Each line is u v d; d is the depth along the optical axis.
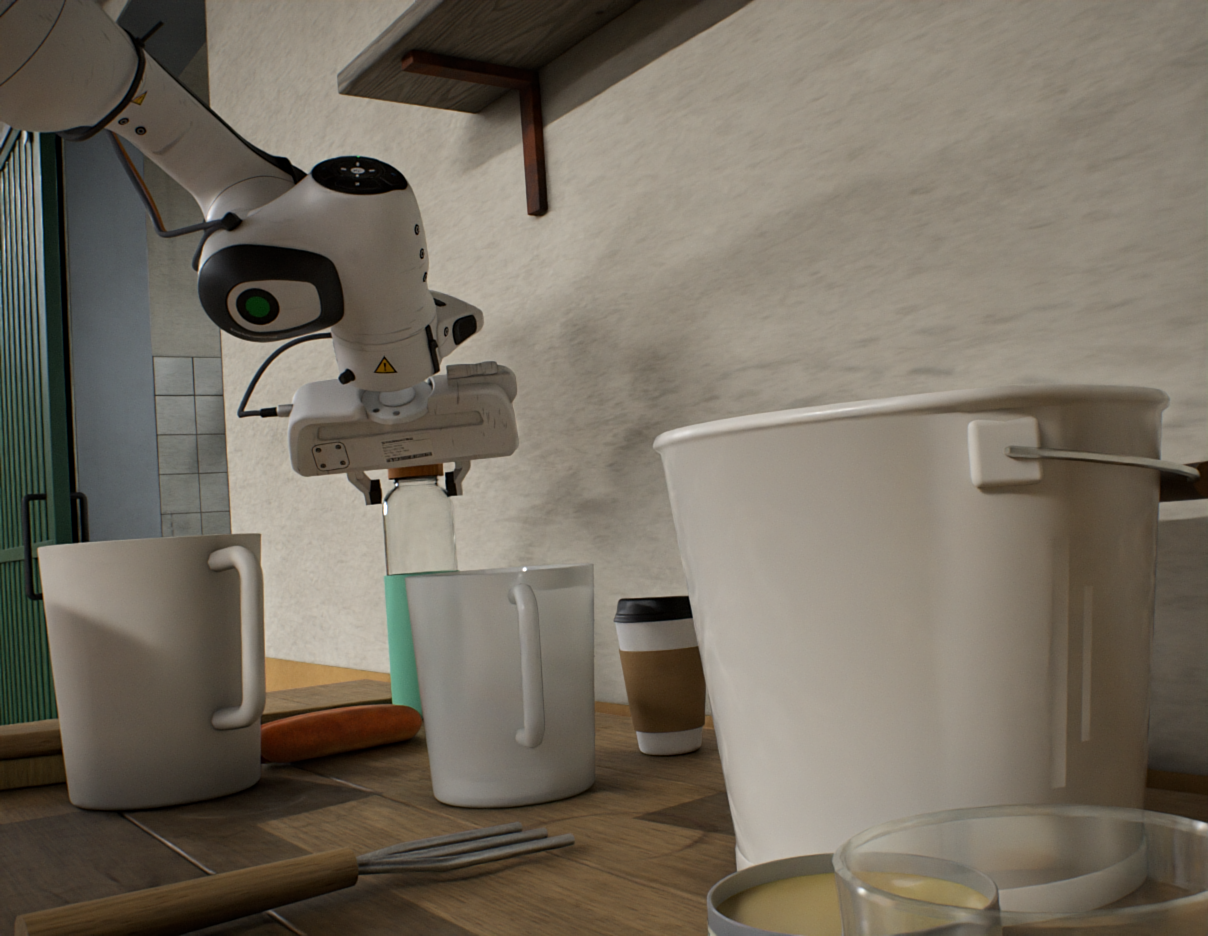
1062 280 0.712
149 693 0.763
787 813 0.474
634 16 1.054
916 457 0.429
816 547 0.449
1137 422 0.457
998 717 0.435
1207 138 0.635
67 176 3.159
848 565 0.443
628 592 1.090
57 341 2.995
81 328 3.152
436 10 1.031
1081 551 0.439
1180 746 0.659
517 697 0.701
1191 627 0.652
